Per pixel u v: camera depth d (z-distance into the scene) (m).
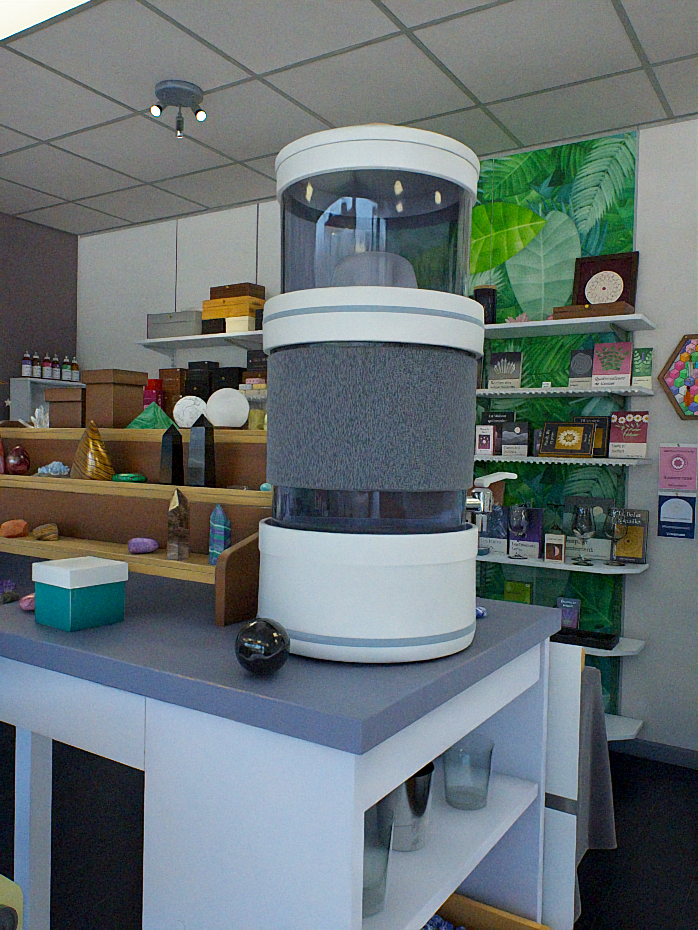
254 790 0.642
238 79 2.736
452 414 0.738
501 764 1.013
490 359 3.360
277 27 2.390
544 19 2.312
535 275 3.273
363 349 0.705
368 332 0.699
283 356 0.749
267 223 4.048
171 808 0.695
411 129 0.706
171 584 1.103
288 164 0.754
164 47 2.526
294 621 0.730
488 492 0.878
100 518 1.118
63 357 4.804
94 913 1.963
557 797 1.529
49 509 1.180
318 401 0.719
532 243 3.279
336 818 0.598
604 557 3.072
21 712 0.812
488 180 3.384
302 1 2.247
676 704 2.987
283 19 2.344
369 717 0.583
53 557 1.013
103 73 2.714
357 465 0.709
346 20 2.341
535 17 2.302
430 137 0.713
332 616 0.711
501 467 3.363
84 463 1.198
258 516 0.959
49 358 4.572
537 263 3.268
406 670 0.703
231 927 0.657
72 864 2.188
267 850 0.635
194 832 0.680
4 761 2.876
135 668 0.704
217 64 2.631
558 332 3.135
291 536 0.731
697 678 2.946
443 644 0.731
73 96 2.901
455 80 2.704
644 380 3.007
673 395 2.965
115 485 1.108
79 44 2.519
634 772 2.904
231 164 3.565
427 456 0.721
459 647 0.752
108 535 1.109
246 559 0.883
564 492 3.215
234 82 2.755
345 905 0.594
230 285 3.920
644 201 3.034
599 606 3.142
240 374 4.023
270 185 3.848
